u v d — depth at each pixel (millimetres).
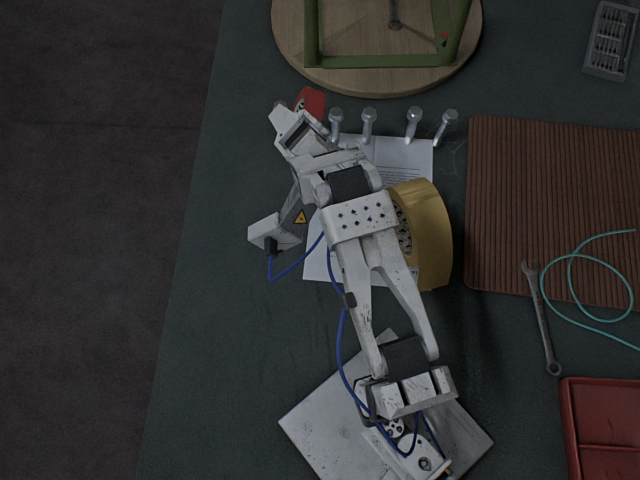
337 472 577
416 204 606
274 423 609
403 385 365
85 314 1565
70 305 1577
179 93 1911
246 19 880
